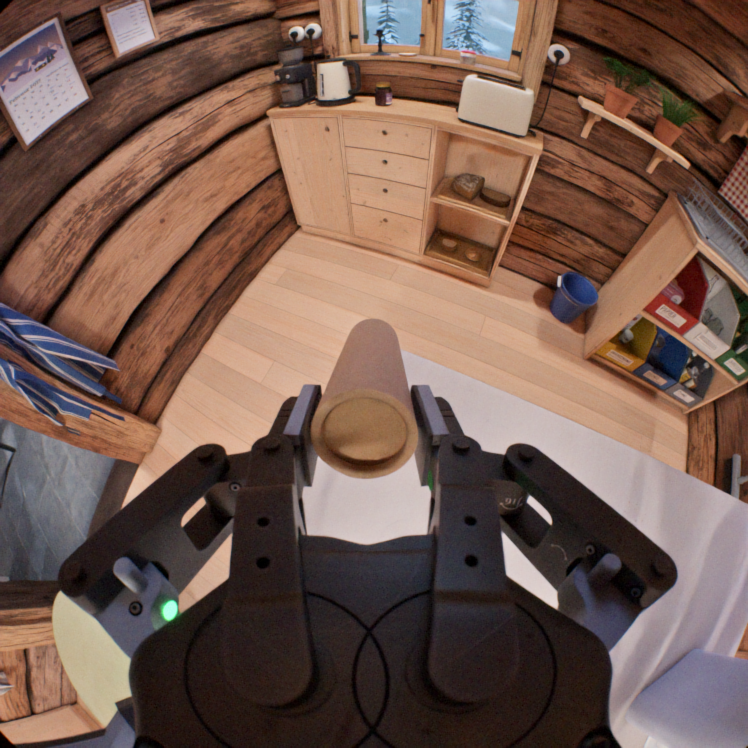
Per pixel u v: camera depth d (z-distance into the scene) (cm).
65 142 32.9
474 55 63.8
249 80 79.3
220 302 139.8
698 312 74.9
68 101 24.0
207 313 134.2
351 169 117.2
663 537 22.3
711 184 50.5
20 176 24.5
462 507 5.2
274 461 7.0
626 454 27.5
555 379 129.8
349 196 132.9
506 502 7.4
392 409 9.4
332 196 136.7
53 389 56.0
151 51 38.3
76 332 67.5
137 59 36.7
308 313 147.2
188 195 91.7
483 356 135.4
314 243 169.8
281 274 159.6
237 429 122.4
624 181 79.5
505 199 109.5
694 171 52.7
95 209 56.6
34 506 93.8
